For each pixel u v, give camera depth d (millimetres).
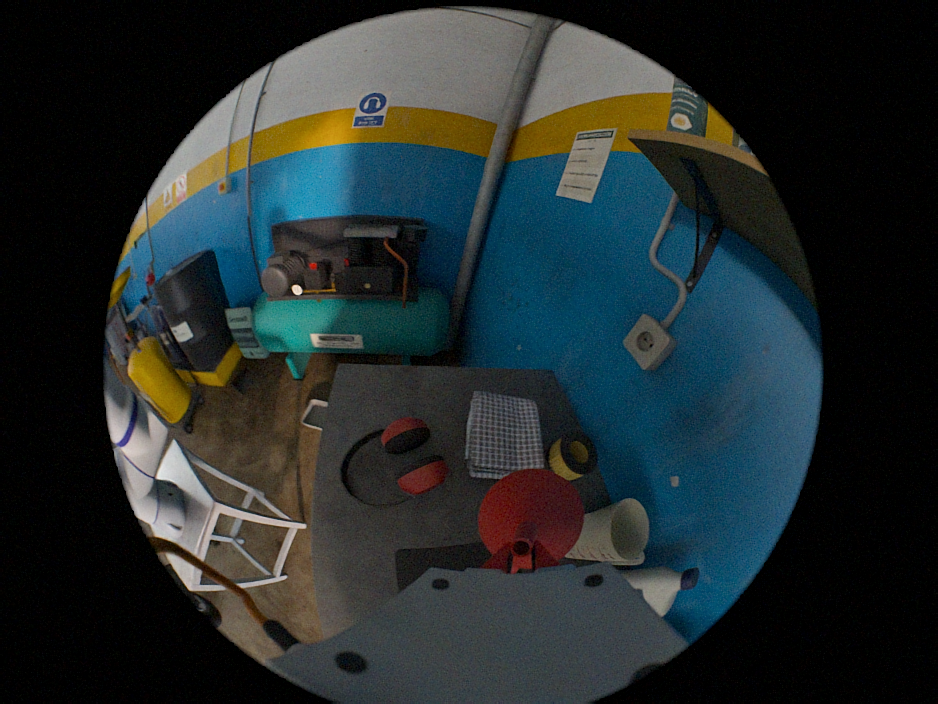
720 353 168
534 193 679
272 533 578
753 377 100
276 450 918
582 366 522
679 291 232
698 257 180
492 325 1152
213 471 371
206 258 615
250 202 630
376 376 480
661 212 228
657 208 233
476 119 659
